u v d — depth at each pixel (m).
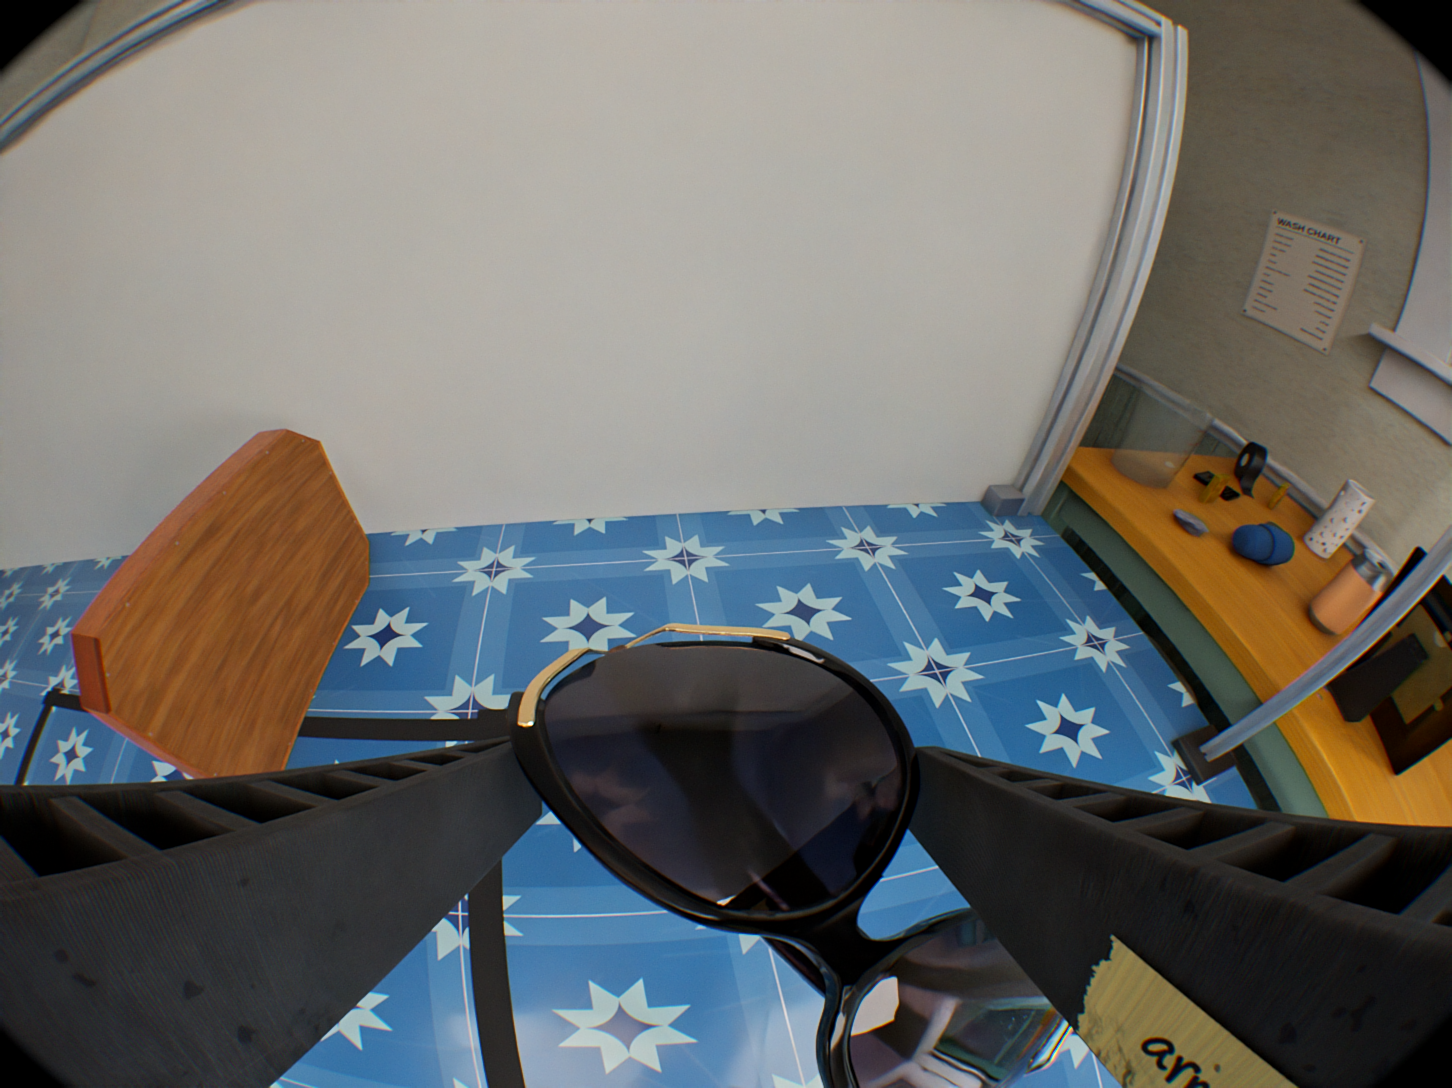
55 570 0.474
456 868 0.053
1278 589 0.460
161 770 0.298
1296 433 0.643
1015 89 0.276
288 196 0.279
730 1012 0.225
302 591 0.398
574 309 0.430
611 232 0.379
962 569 0.577
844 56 0.261
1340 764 0.259
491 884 0.290
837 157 0.343
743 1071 0.186
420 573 0.535
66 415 0.340
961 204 0.381
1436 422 0.329
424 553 0.561
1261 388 0.700
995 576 0.569
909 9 0.214
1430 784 0.196
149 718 0.206
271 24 0.121
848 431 0.577
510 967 0.240
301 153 0.251
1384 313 0.367
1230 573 0.481
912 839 0.332
